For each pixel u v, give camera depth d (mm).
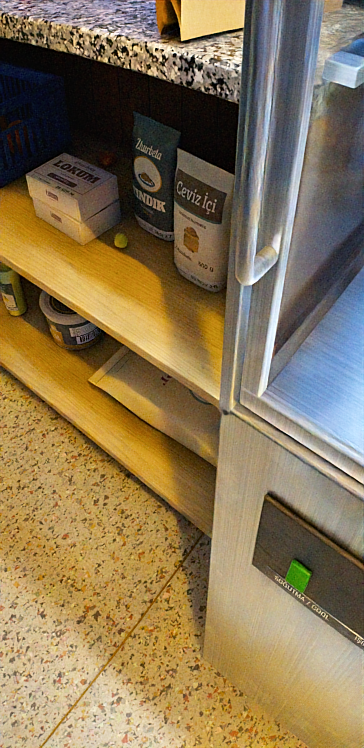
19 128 1106
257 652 713
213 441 1046
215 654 855
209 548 1146
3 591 1074
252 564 552
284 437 416
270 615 610
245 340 393
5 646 998
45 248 988
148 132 916
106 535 1163
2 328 1401
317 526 440
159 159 903
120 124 1242
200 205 814
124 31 484
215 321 856
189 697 947
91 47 503
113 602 1066
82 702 936
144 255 976
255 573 574
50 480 1255
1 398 1422
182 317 862
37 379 1280
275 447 419
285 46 246
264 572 543
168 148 890
